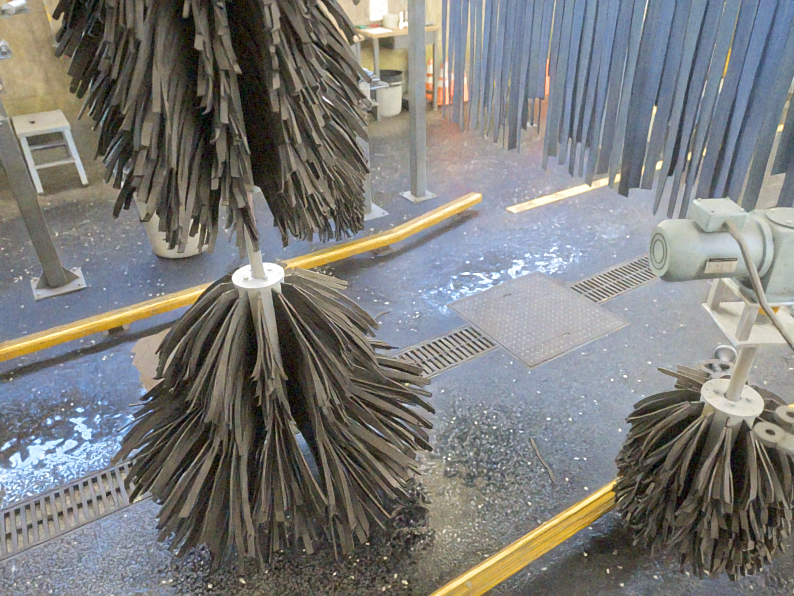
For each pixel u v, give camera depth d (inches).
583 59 109.89
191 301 131.25
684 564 70.10
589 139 130.35
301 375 72.57
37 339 118.04
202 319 70.88
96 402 108.38
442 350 120.04
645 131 103.29
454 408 104.73
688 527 67.47
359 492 89.79
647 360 114.69
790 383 108.10
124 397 109.35
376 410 82.25
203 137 59.10
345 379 76.58
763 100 85.66
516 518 85.21
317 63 56.79
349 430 76.82
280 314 72.50
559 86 116.25
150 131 51.24
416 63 163.59
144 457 76.33
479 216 172.21
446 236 161.83
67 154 219.65
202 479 69.89
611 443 96.88
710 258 54.22
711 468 63.56
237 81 59.48
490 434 99.23
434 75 261.77
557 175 198.05
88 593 77.17
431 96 282.00
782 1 79.93
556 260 149.00
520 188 189.31
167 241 58.92
